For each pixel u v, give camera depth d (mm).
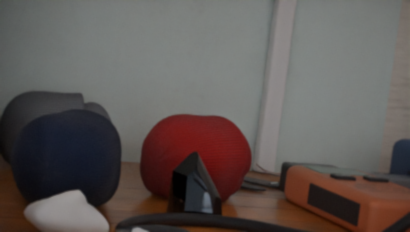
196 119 795
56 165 697
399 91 1016
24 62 909
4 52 903
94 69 927
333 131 1001
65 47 918
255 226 715
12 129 820
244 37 964
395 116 1018
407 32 1011
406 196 765
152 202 779
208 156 775
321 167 849
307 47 983
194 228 711
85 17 920
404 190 791
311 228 758
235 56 964
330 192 785
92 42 924
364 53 1001
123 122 941
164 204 777
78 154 698
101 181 707
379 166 1020
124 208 746
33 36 909
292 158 992
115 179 732
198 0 947
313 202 805
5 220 666
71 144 700
